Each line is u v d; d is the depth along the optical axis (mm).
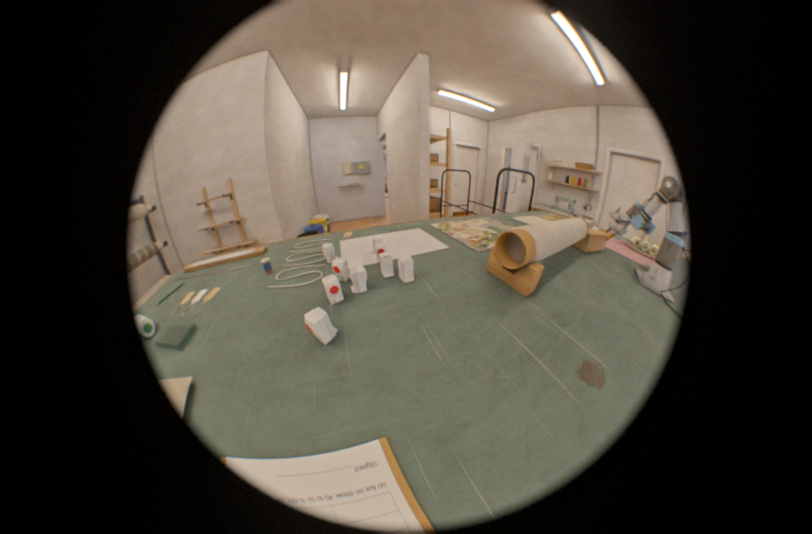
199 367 121
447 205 2427
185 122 580
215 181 1082
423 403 158
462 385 176
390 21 754
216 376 126
